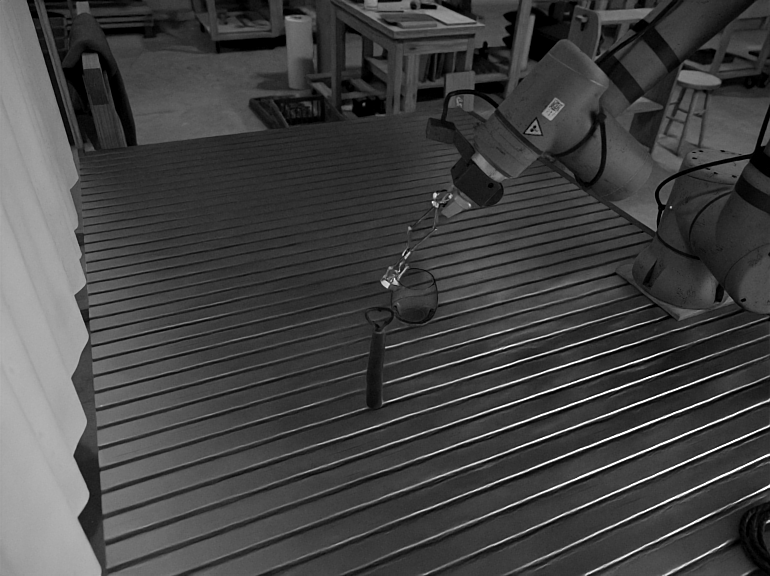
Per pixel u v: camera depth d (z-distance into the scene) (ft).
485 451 3.022
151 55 16.788
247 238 4.564
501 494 2.821
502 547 2.646
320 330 3.728
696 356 3.680
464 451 3.016
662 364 3.607
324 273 4.231
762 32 22.575
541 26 15.564
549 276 4.328
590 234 4.835
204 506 2.707
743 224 3.202
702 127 12.694
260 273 4.198
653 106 11.519
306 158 5.789
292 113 13.089
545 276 4.319
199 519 2.651
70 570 2.155
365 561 2.527
